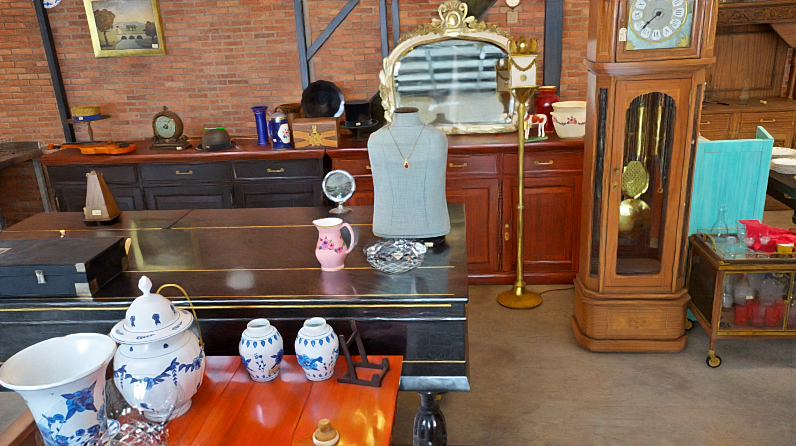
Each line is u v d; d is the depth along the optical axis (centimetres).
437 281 206.3
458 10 417.9
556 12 419.1
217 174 420.2
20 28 460.9
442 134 229.0
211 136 419.3
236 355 208.6
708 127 528.8
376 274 214.4
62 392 110.6
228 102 464.9
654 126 313.6
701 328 358.6
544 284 424.1
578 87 440.5
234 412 172.4
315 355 179.8
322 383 183.6
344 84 453.6
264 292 204.9
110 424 153.4
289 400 176.4
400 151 226.8
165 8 447.2
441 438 223.9
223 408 174.5
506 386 312.6
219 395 180.6
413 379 205.3
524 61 349.9
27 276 208.8
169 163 420.6
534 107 420.9
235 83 459.8
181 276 221.5
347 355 179.8
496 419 288.1
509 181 405.0
